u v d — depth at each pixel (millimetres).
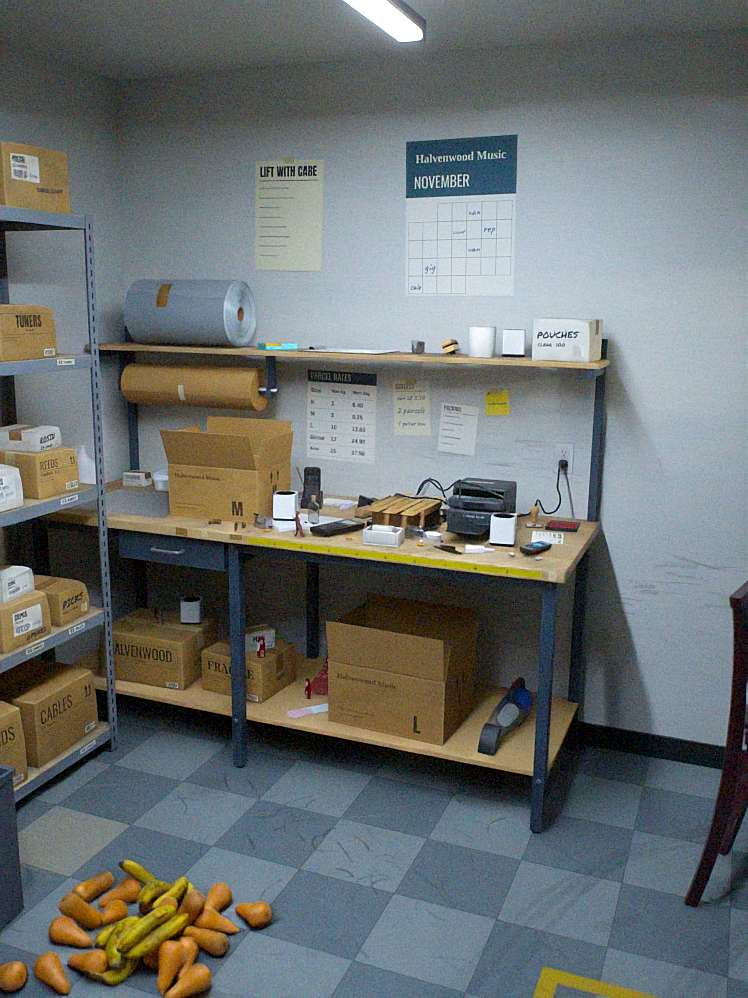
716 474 3234
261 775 3334
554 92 3189
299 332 3718
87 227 3088
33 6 2826
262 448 3231
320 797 3193
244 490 3266
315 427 3771
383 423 3660
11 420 3402
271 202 3652
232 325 3560
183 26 3030
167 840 2923
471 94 3293
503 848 2908
